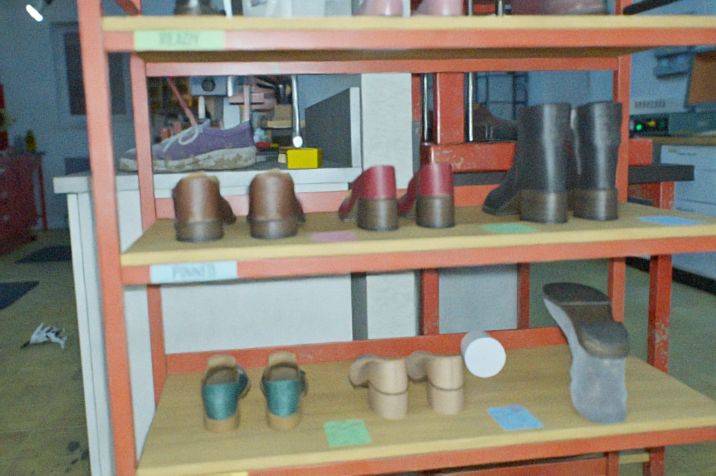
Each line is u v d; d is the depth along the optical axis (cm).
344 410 117.0
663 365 165.2
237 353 138.5
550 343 148.5
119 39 89.5
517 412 114.0
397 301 148.9
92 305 141.9
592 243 103.3
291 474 101.2
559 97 849.5
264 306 147.3
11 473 207.1
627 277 452.8
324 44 93.5
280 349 139.7
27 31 749.6
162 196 141.0
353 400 121.3
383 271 147.5
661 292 162.5
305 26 93.0
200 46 91.1
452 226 110.7
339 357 141.8
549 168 110.3
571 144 118.0
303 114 280.9
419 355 131.4
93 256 140.6
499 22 96.8
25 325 374.5
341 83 170.1
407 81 142.7
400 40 94.9
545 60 139.1
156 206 132.2
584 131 113.8
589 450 108.0
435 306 154.6
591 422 109.6
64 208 780.6
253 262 96.1
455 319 247.7
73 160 763.8
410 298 149.3
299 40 92.9
